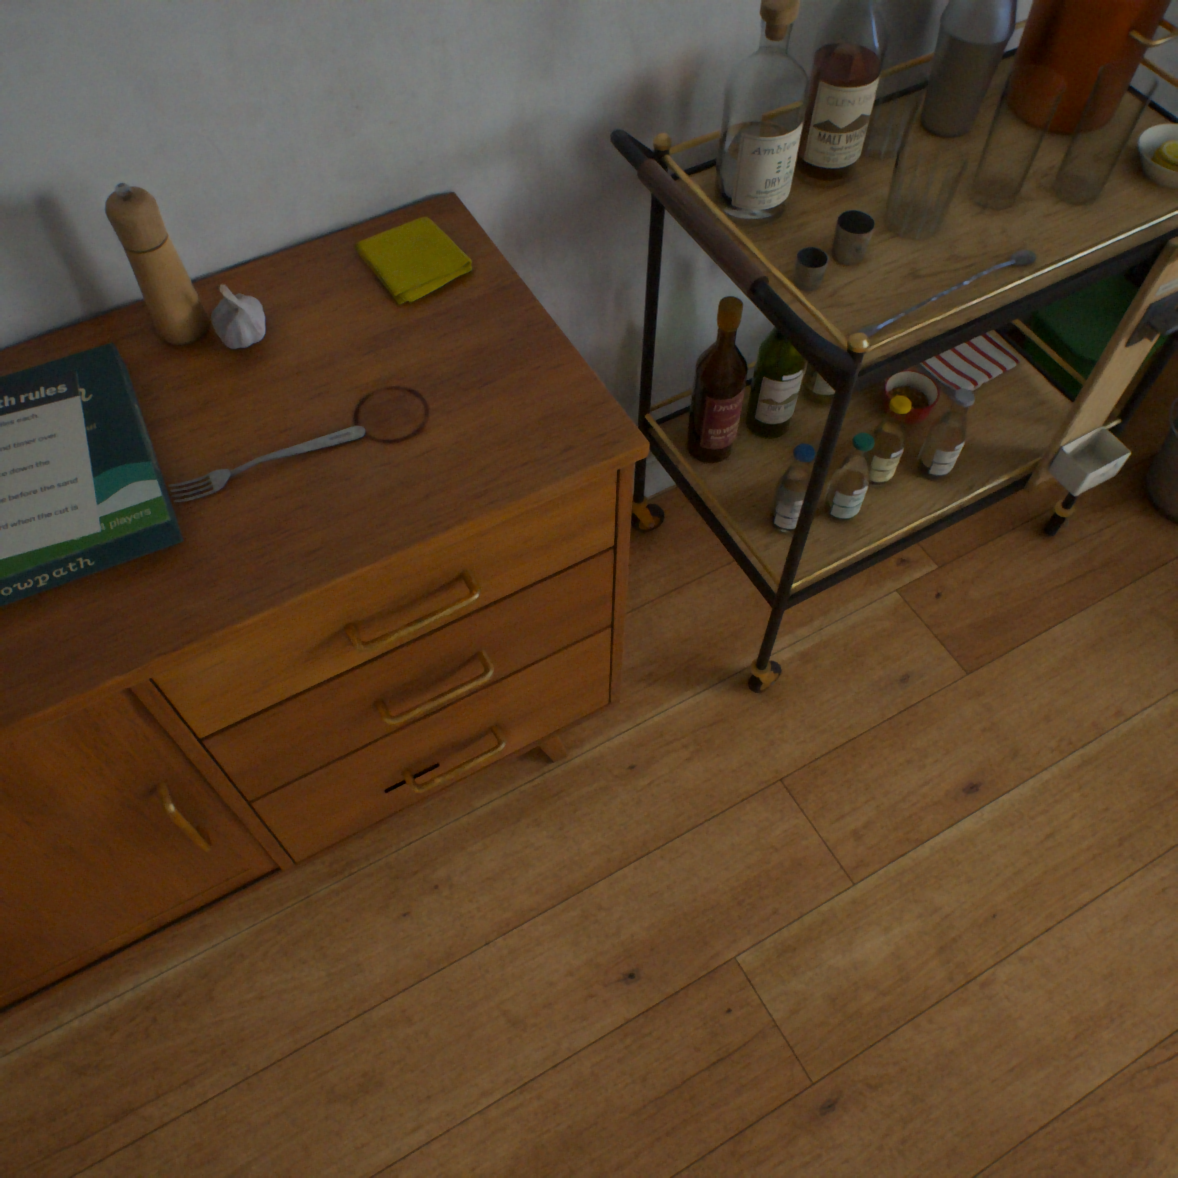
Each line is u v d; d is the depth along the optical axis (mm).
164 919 1354
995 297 1204
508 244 1367
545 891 1601
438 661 1186
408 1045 1486
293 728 1138
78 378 1040
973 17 1227
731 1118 1434
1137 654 1816
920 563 1919
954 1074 1463
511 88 1192
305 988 1527
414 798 1446
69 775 1006
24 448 991
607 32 1199
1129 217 1277
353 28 1048
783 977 1533
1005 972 1535
